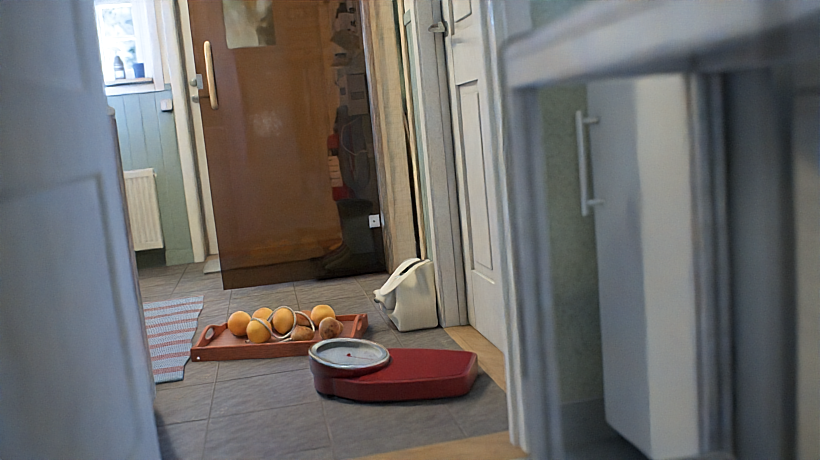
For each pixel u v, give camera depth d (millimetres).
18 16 851
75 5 1159
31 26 901
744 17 405
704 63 956
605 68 685
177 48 4426
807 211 885
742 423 1050
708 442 1055
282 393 2079
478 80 2132
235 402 2040
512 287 1515
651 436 1330
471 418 1780
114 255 1224
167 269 4425
